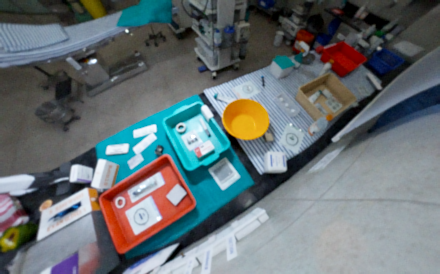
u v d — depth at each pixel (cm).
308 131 86.4
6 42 117.0
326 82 107.0
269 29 294.7
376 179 19.9
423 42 129.2
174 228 62.7
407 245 10.0
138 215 63.4
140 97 197.0
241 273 20.1
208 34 162.9
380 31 163.2
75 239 49.5
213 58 199.0
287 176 76.4
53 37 127.7
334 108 98.3
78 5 279.7
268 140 82.1
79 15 289.1
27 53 118.1
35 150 152.5
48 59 126.9
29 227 54.9
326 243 15.6
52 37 127.7
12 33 124.8
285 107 96.6
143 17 152.1
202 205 68.3
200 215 66.2
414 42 132.9
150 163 69.7
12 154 149.3
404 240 10.3
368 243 11.8
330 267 12.1
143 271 38.1
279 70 101.2
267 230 31.4
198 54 215.6
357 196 19.9
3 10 303.2
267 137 82.9
